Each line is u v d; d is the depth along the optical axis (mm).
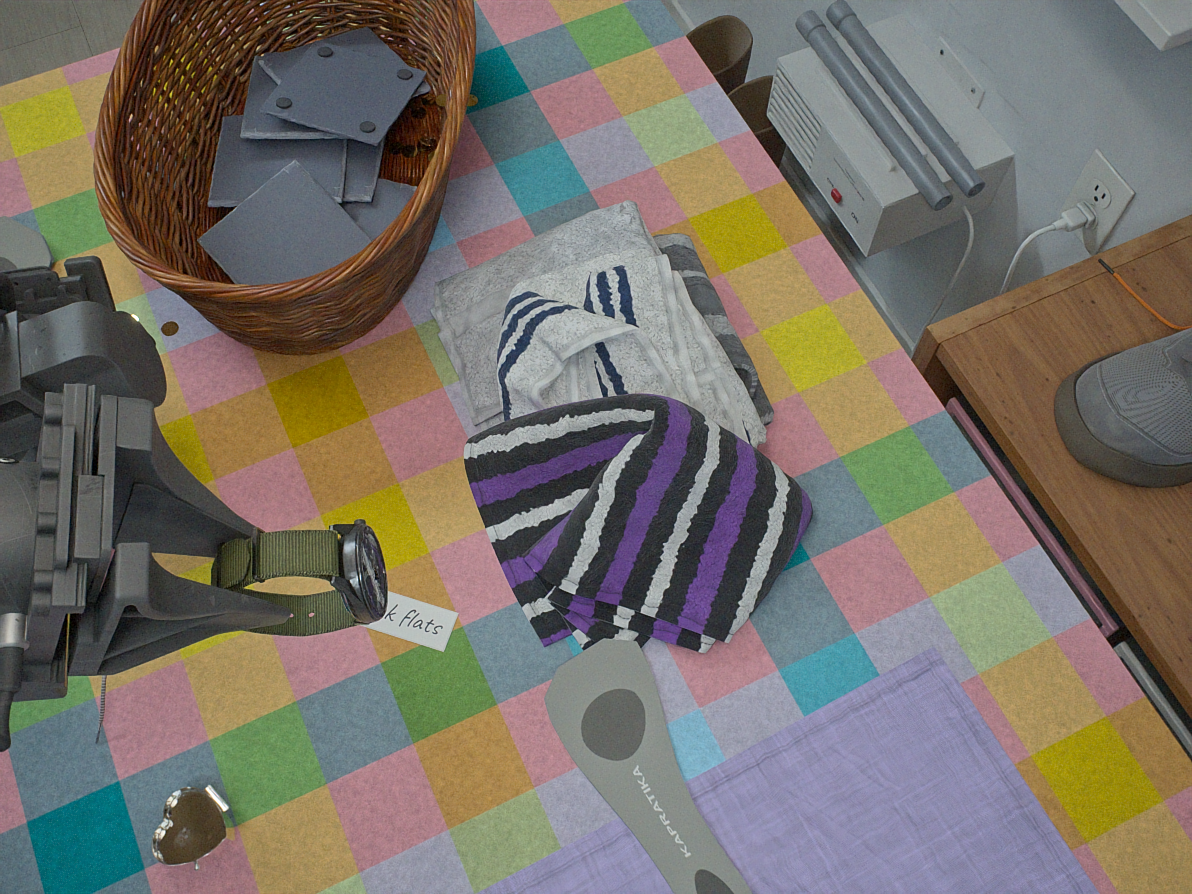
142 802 746
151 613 406
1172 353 876
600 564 772
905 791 746
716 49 1823
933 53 1512
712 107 1001
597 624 785
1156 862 728
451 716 769
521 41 1035
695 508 777
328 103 925
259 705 773
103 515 393
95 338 628
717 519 782
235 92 983
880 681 778
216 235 893
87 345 624
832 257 931
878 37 1529
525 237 941
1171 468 868
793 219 948
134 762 757
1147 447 858
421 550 821
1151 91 1200
